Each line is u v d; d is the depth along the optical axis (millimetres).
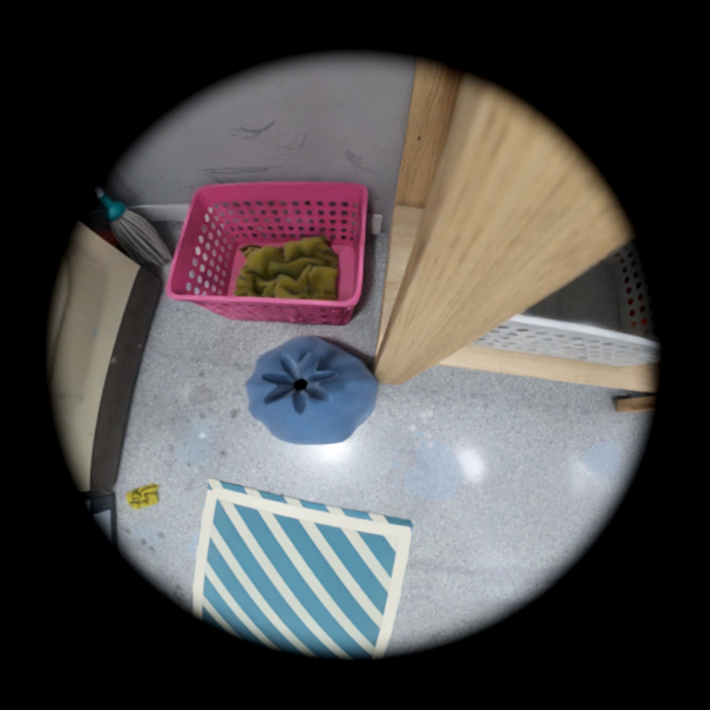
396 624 644
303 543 697
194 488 738
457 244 129
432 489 725
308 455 753
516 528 693
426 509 714
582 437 739
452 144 96
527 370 592
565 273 134
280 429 529
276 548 695
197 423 778
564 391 771
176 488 738
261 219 791
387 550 688
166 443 766
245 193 696
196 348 827
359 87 449
